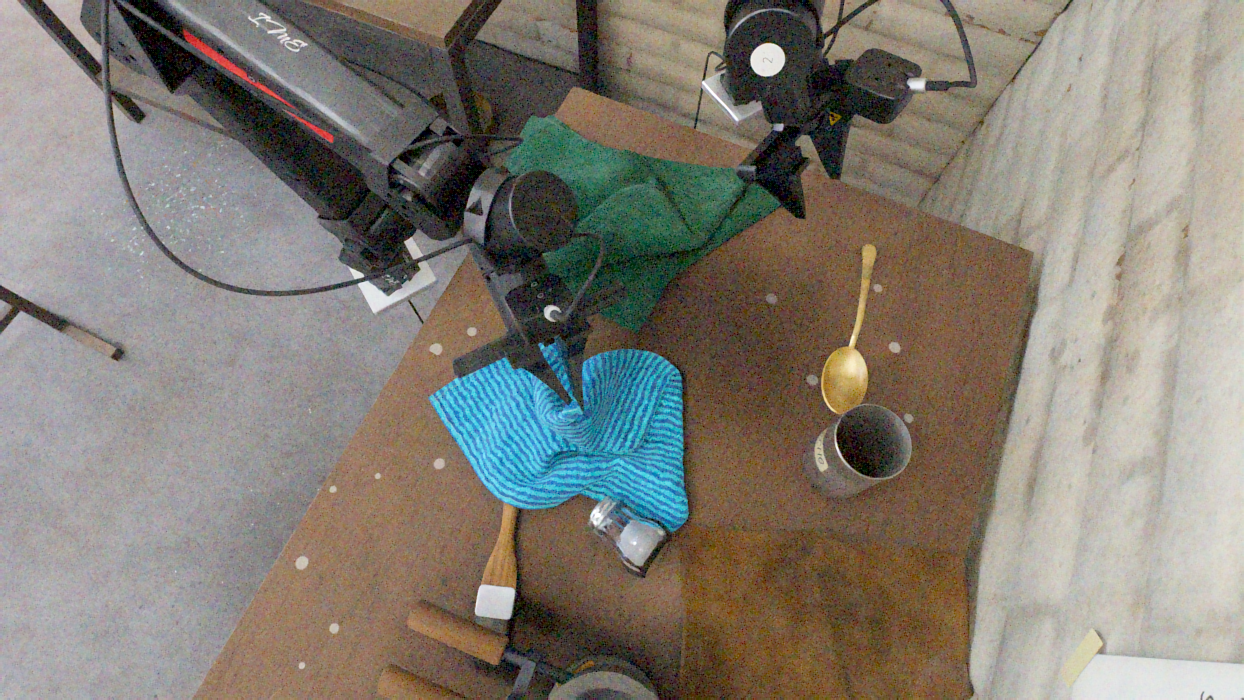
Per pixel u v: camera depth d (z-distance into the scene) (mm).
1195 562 408
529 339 487
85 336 1699
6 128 2018
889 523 684
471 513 689
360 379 1682
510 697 511
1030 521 611
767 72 454
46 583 1483
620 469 682
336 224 641
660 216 784
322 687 623
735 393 741
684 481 702
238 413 1646
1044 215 884
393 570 666
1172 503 448
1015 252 814
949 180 1486
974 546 707
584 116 900
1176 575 419
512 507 678
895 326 774
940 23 1269
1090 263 699
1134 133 724
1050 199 888
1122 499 501
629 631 643
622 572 665
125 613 1458
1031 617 557
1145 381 529
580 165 845
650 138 885
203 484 1575
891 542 673
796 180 559
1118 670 428
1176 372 504
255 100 551
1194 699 364
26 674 1407
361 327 1741
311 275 1803
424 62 1849
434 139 492
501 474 679
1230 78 576
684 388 744
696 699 618
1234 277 483
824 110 532
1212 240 516
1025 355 764
